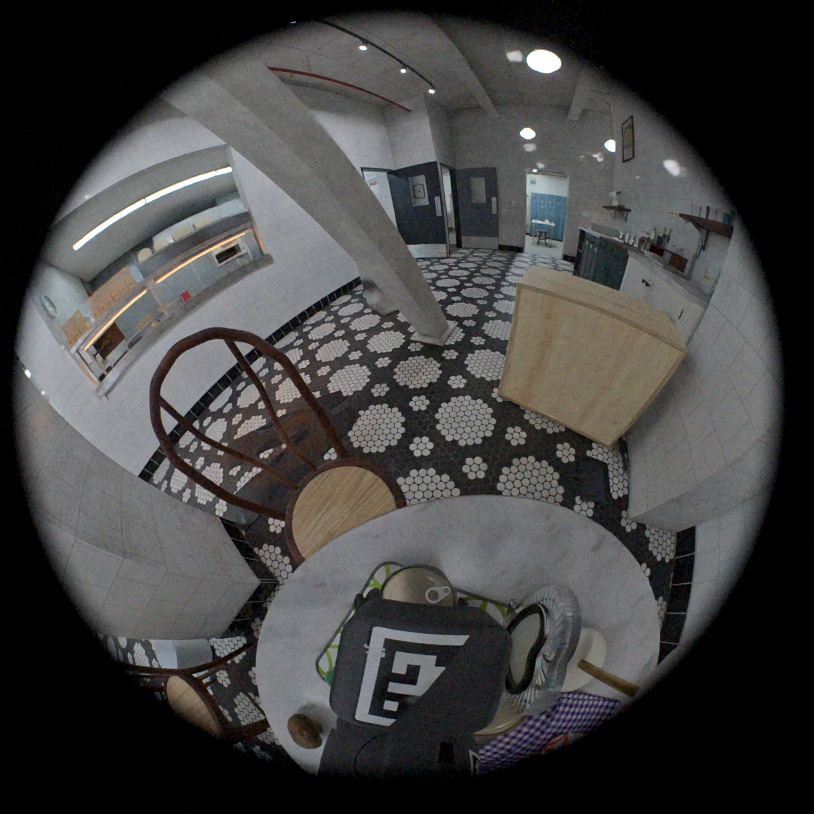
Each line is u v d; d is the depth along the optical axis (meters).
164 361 0.248
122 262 1.504
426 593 0.166
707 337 0.269
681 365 0.450
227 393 1.939
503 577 0.186
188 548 0.447
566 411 0.971
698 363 0.333
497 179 2.872
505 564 0.197
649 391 0.542
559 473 0.881
